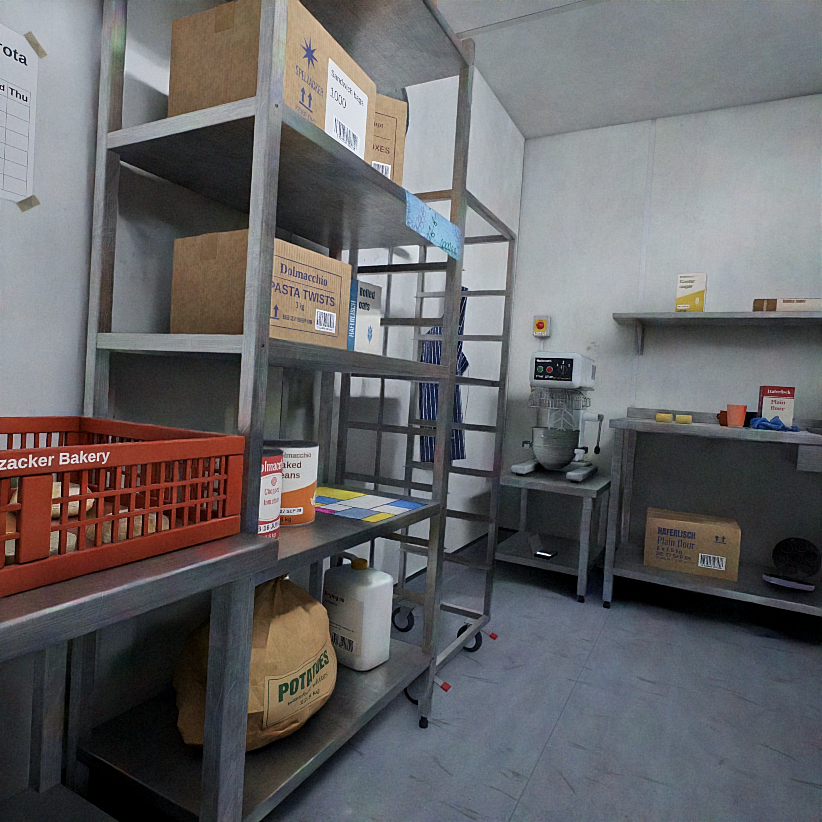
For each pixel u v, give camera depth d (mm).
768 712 1833
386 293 2046
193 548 770
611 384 3283
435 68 1585
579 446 3149
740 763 1558
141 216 1244
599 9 2322
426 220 1375
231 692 817
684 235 3108
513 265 2077
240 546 793
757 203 2947
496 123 3086
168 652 1390
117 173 1118
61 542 617
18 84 1010
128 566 682
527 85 2922
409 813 1295
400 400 2345
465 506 3075
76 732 1126
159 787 1027
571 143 3399
